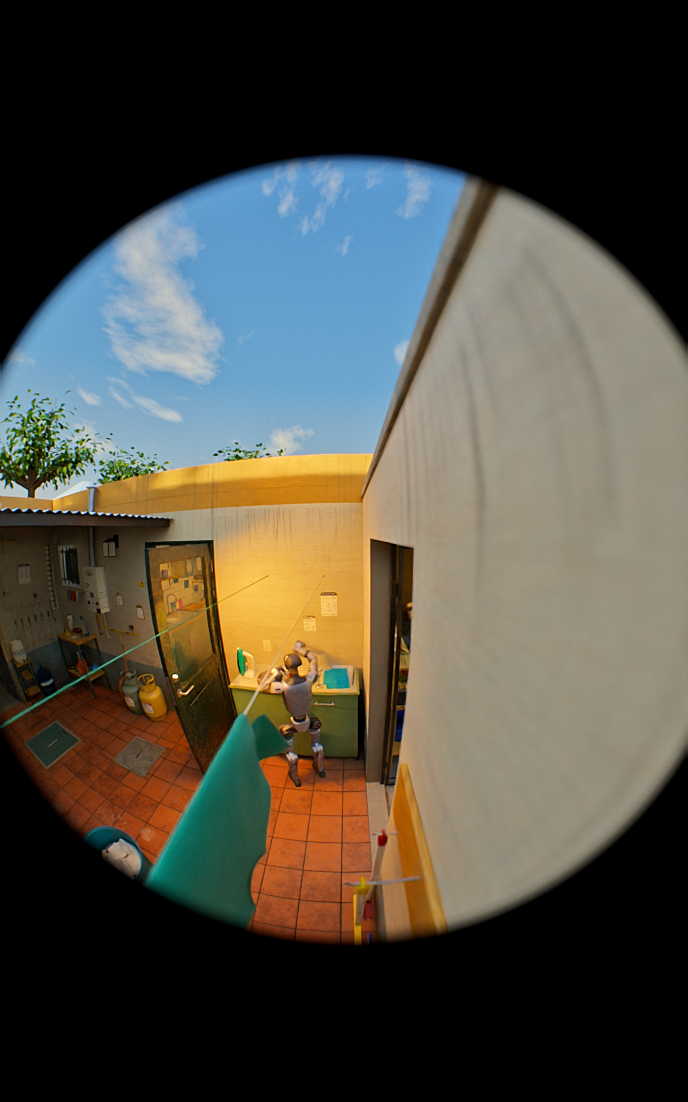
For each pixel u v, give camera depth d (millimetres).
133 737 1541
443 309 211
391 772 1646
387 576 1433
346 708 1758
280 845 889
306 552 2078
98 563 2067
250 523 2058
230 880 120
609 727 57
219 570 2082
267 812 335
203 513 2048
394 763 1753
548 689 110
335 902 456
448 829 174
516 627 154
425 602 387
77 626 2120
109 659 2149
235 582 2090
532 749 107
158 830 682
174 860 82
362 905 164
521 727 125
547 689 111
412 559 5625
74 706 1508
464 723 213
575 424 90
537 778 91
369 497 1404
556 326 76
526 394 124
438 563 330
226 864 138
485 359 162
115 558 2065
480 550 214
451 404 250
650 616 51
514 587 160
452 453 265
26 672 1138
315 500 2051
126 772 1081
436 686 312
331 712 1758
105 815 527
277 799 1319
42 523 711
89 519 1097
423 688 370
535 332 95
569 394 88
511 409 145
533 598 138
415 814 281
